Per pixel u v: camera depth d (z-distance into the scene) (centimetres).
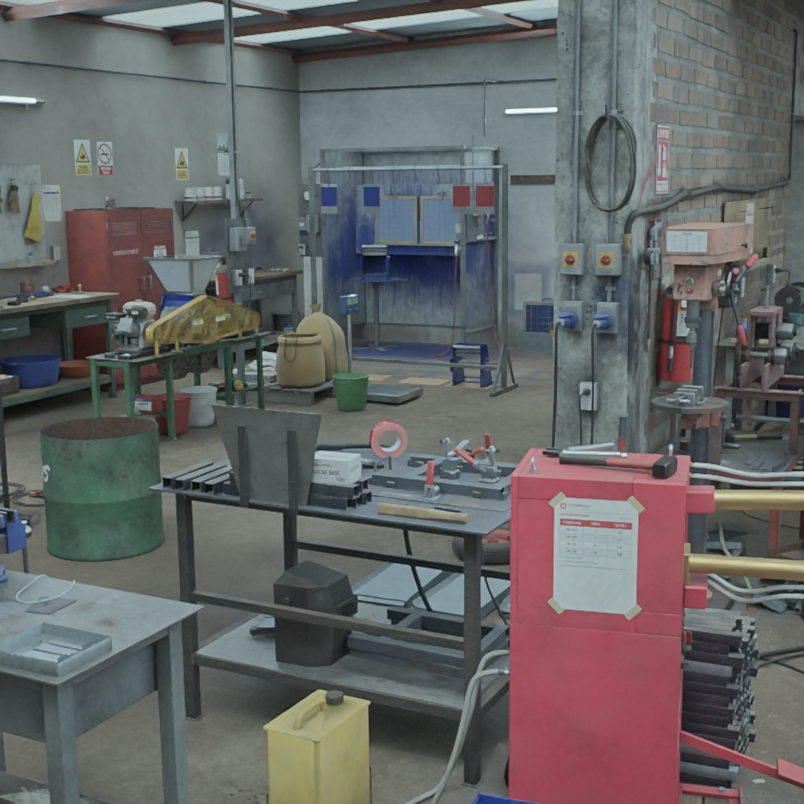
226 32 917.9
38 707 262.7
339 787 332.1
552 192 1230.4
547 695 317.9
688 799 343.4
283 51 1298.5
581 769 319.1
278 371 980.5
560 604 312.2
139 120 1108.0
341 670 388.4
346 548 445.8
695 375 489.4
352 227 1310.3
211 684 437.3
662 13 525.7
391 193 1290.0
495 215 1257.9
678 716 312.6
